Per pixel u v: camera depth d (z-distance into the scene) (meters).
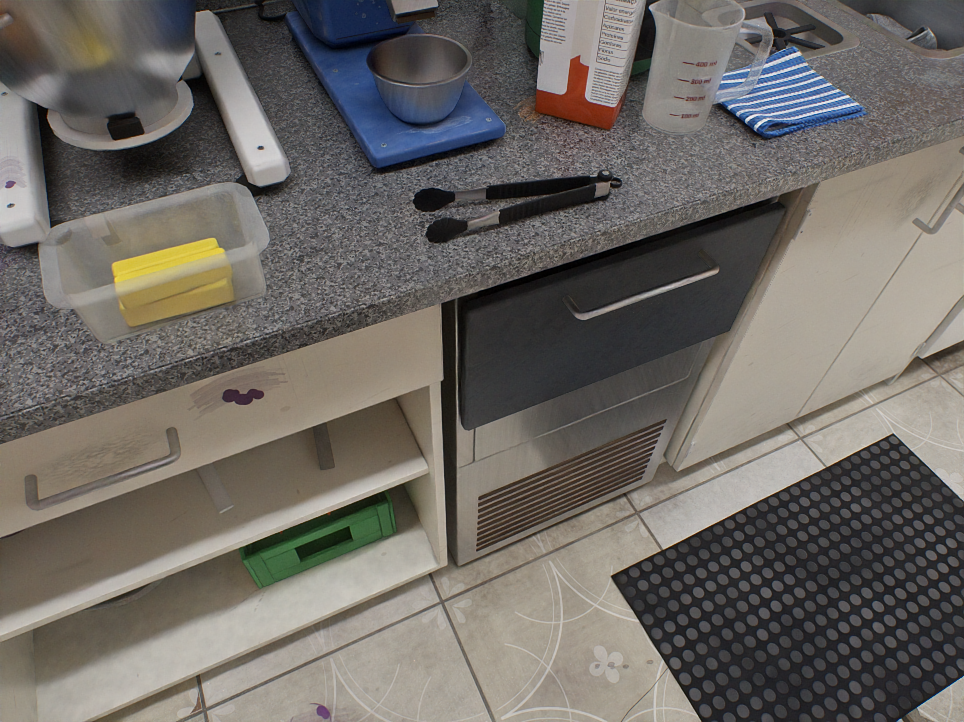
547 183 0.697
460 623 1.315
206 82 0.847
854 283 1.129
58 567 0.921
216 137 0.773
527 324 0.815
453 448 1.024
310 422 0.761
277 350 0.606
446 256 0.654
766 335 1.126
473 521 1.224
